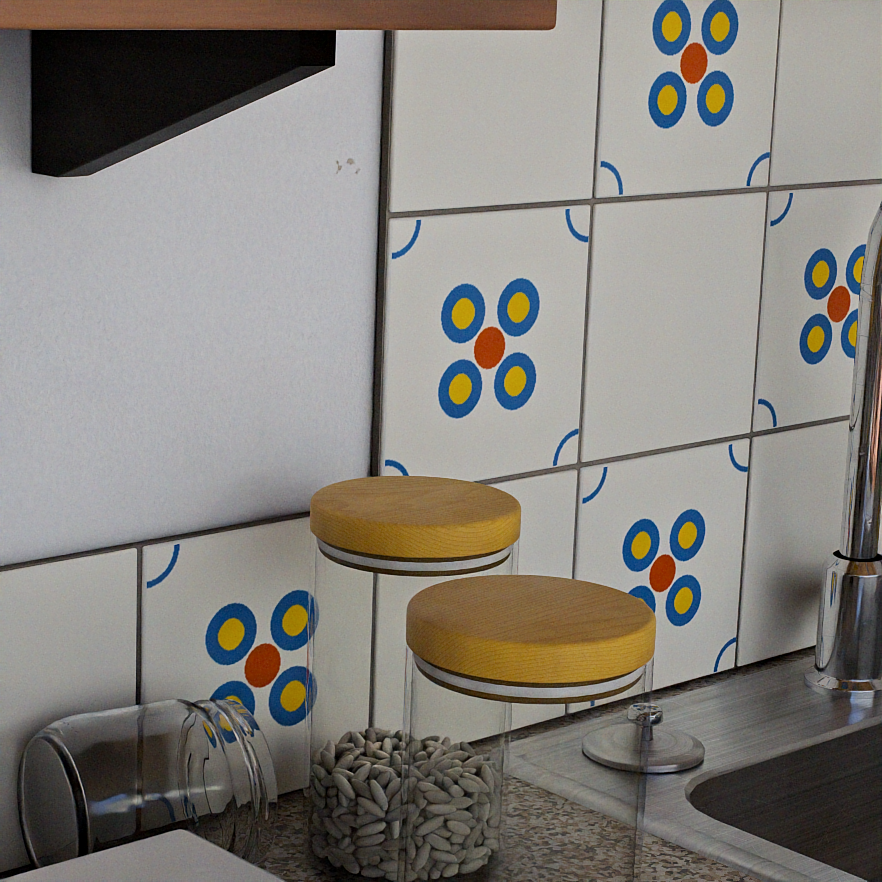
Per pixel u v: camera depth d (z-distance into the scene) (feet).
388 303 3.851
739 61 4.331
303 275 3.750
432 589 3.065
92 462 3.536
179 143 3.535
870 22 4.580
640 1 4.120
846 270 4.675
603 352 4.229
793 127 4.479
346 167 3.769
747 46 4.338
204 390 3.657
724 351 4.462
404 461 3.940
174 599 3.657
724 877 3.638
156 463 3.619
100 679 3.590
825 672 4.541
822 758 4.292
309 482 3.842
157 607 3.637
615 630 2.914
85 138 3.243
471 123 3.897
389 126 3.785
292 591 3.822
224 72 2.985
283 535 3.786
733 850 3.714
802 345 4.624
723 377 4.475
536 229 4.051
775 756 4.197
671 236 4.296
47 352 3.443
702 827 3.819
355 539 3.424
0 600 3.436
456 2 2.893
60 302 3.442
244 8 2.673
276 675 3.833
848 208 4.642
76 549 3.546
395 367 3.886
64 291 3.443
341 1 2.768
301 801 3.887
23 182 3.360
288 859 3.642
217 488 3.712
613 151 4.145
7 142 3.330
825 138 4.552
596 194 4.140
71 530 3.533
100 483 3.554
